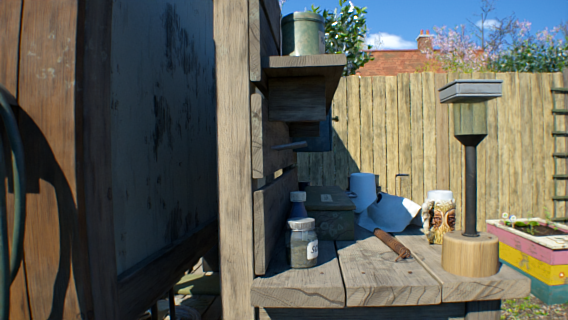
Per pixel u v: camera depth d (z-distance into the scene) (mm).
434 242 860
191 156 1109
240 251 649
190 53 1111
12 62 462
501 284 593
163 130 902
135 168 752
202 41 1236
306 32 716
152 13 833
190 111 1107
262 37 676
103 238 514
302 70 690
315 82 735
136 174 756
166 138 920
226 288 652
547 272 2064
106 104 530
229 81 644
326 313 654
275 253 820
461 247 629
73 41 456
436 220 850
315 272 682
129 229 719
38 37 459
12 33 462
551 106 3164
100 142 514
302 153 3312
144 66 797
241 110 644
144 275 730
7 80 463
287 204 1231
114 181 667
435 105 3242
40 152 461
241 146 645
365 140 3274
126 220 708
